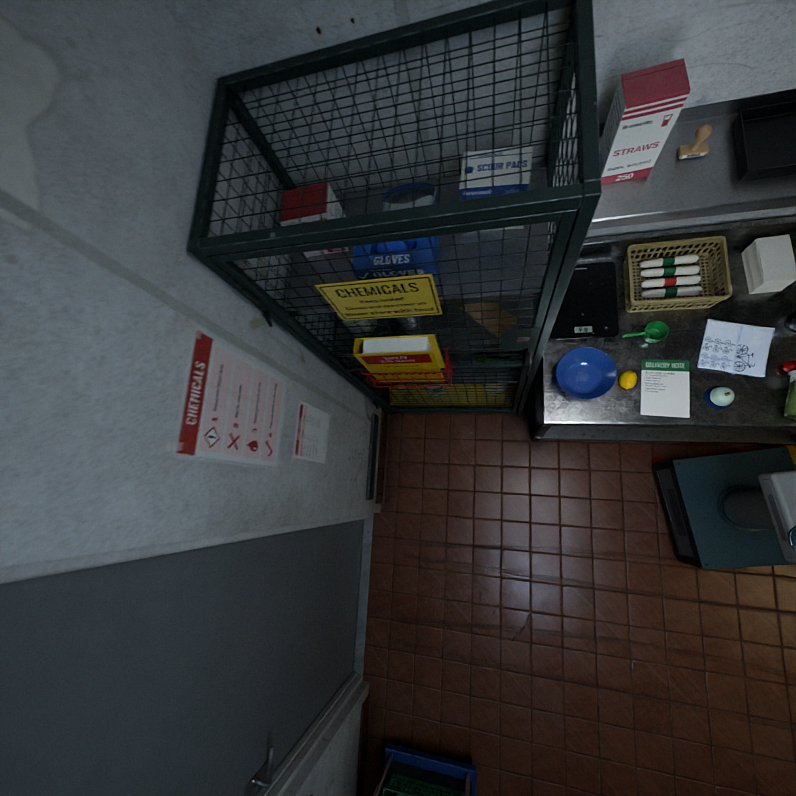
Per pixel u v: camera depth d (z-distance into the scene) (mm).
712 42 812
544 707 1996
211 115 907
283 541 1499
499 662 2091
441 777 1912
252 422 1118
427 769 1938
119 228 716
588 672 1974
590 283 1444
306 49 874
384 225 721
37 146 586
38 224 586
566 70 840
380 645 2274
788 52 821
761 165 909
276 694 1463
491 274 1041
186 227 872
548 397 1435
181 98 854
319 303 1173
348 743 1925
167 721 967
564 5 730
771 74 864
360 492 2058
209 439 949
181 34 852
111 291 703
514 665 2069
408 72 876
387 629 2281
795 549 1149
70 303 635
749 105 930
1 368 547
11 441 559
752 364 1272
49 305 605
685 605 1921
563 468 2198
